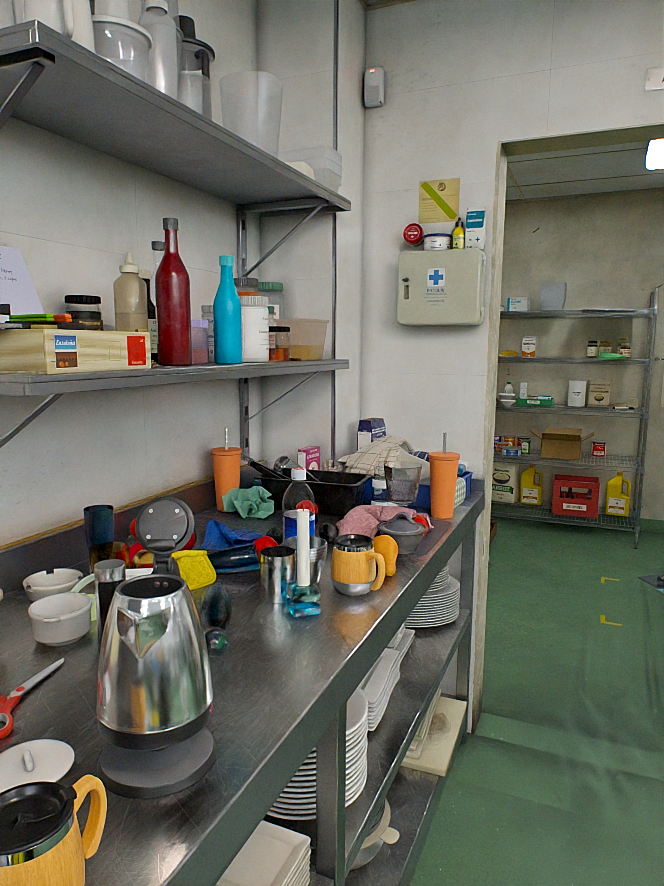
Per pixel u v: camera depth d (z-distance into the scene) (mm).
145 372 1114
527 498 4967
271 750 761
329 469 2097
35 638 1009
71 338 958
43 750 741
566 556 4237
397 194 2134
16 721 816
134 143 1357
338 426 2108
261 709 846
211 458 1910
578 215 4704
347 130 2013
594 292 4733
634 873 1691
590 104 1870
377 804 1264
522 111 1945
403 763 1876
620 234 4611
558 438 4603
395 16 2057
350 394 2190
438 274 2008
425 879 1668
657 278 4556
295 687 901
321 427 2092
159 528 761
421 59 2043
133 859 599
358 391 2261
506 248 4938
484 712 2427
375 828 1482
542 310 4431
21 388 897
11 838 500
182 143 1355
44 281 1300
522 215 4858
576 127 1893
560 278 4813
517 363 5024
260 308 1542
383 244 2177
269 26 1972
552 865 1715
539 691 2579
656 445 4709
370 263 2205
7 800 538
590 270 4723
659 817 1893
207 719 722
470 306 1982
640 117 1824
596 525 4951
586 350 4810
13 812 528
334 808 1048
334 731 1027
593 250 4696
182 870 595
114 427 1517
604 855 1750
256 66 1998
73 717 826
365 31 2097
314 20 1912
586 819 1883
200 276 1797
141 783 684
